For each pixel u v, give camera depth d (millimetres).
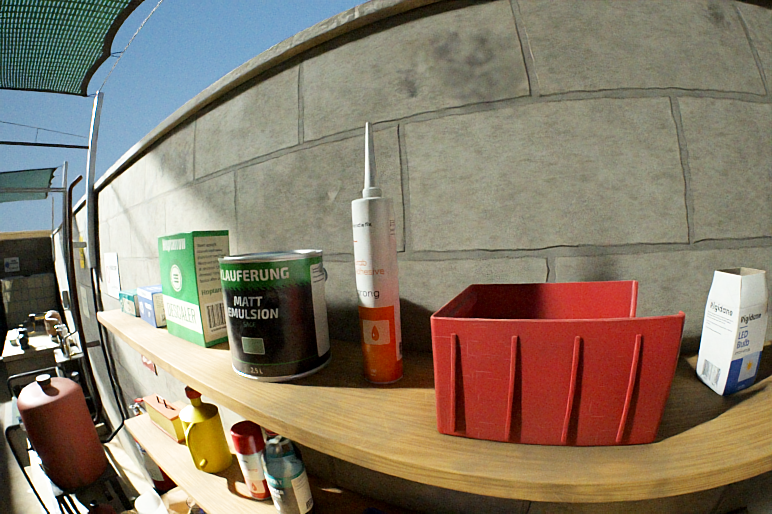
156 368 986
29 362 1941
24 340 1962
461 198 425
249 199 626
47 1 431
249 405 302
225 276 373
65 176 2237
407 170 460
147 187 909
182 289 500
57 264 3254
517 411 213
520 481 172
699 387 200
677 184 285
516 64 374
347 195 510
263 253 487
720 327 189
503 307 354
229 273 367
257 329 361
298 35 525
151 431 673
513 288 349
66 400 789
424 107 441
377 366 356
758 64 180
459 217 428
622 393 174
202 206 719
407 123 455
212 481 530
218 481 534
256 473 500
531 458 193
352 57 494
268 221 600
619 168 324
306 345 387
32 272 3549
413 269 464
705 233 268
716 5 199
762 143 203
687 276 283
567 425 191
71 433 745
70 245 1460
